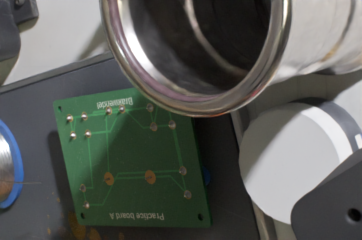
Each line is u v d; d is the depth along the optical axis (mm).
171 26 228
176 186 294
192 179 288
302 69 209
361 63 247
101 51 334
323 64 224
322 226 125
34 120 362
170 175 295
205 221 288
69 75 339
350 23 214
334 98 263
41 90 354
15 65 376
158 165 298
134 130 303
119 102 305
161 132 294
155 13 223
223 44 239
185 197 292
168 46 223
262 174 260
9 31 362
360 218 123
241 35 253
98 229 347
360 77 255
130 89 300
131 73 207
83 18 338
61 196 360
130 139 305
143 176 305
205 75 220
